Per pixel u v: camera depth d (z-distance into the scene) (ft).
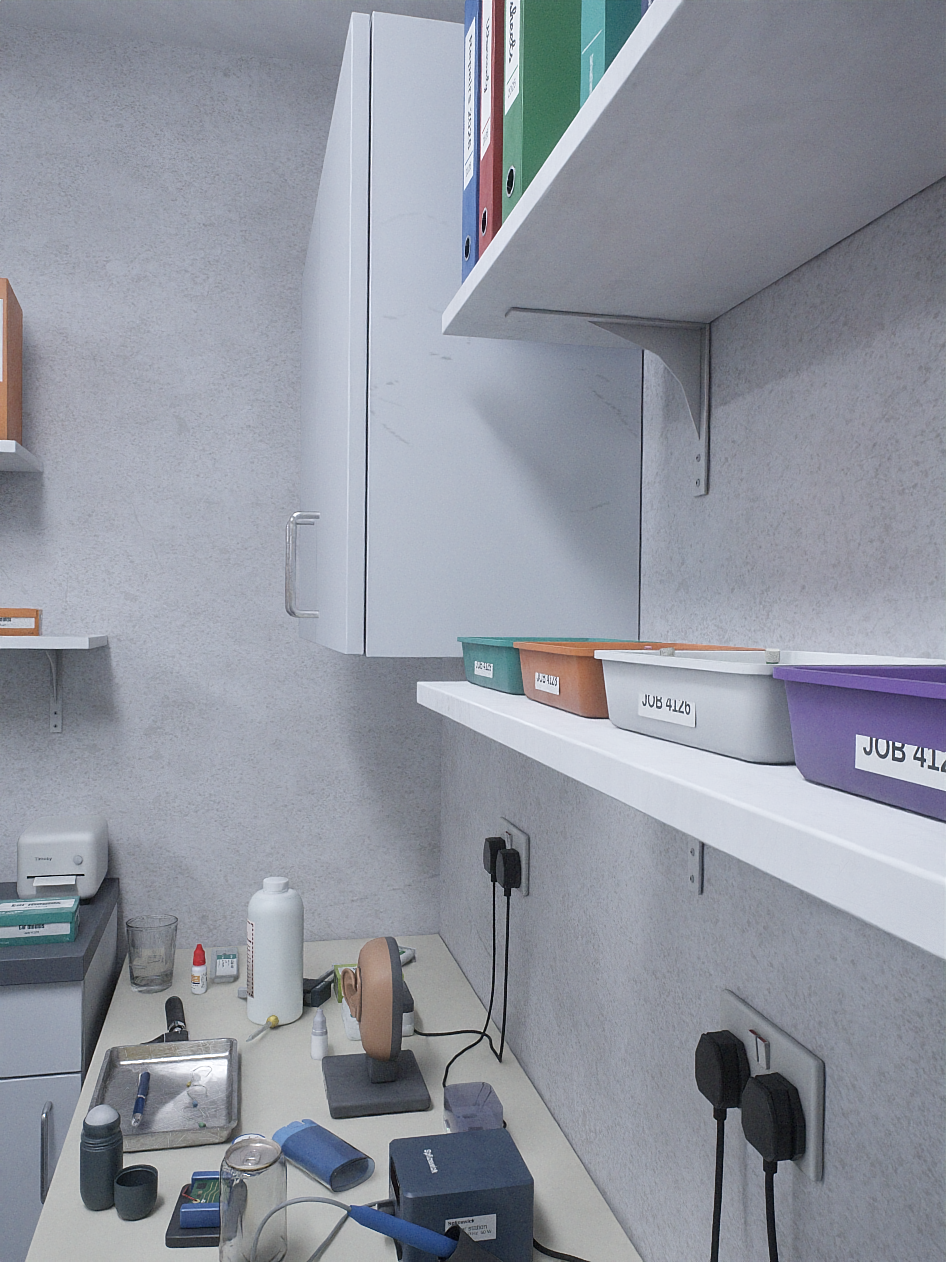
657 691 1.644
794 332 2.519
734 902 2.800
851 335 2.283
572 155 1.903
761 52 1.548
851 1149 2.260
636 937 3.484
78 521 6.329
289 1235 3.484
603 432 3.429
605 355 3.426
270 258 6.556
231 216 6.498
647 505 3.419
